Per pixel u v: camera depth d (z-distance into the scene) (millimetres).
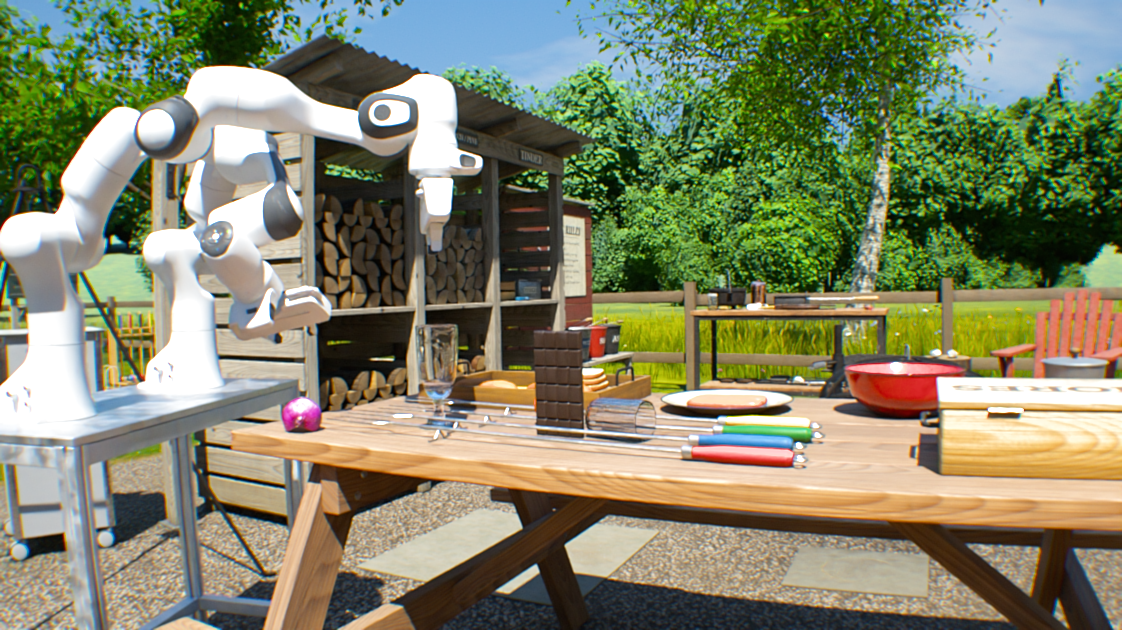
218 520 3271
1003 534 1590
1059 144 36227
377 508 3528
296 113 1385
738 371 8367
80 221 1357
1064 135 36598
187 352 1792
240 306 1370
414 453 1173
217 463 3353
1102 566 2360
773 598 2382
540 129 4701
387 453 1193
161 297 3105
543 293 5314
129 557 2726
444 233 4125
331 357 4259
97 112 11912
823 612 2244
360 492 1323
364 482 1333
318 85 3117
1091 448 845
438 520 3344
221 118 1329
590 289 6972
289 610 1207
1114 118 33691
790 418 1266
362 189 3938
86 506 1174
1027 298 6023
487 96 3962
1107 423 837
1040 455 873
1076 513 780
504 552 1511
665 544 2972
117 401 1576
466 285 4298
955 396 947
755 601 2367
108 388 7871
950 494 845
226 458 3323
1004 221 38186
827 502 907
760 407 1411
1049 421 868
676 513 1932
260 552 2869
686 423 1388
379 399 3604
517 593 2487
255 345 3204
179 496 2041
